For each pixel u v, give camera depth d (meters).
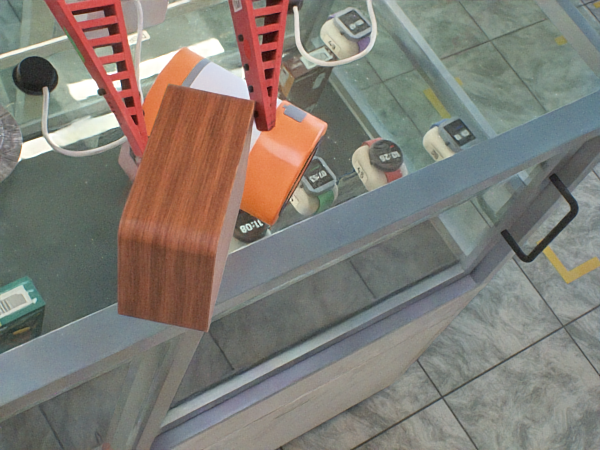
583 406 2.063
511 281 2.170
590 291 2.211
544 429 2.015
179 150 0.487
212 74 0.888
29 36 1.444
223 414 1.325
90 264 1.381
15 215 1.388
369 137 1.613
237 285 0.915
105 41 0.481
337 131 1.602
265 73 0.525
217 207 0.468
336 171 1.563
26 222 1.387
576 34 1.204
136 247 0.462
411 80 2.379
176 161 0.483
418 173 1.030
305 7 2.407
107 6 0.487
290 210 1.409
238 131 0.500
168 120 0.499
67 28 0.487
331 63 1.056
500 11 2.571
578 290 2.204
